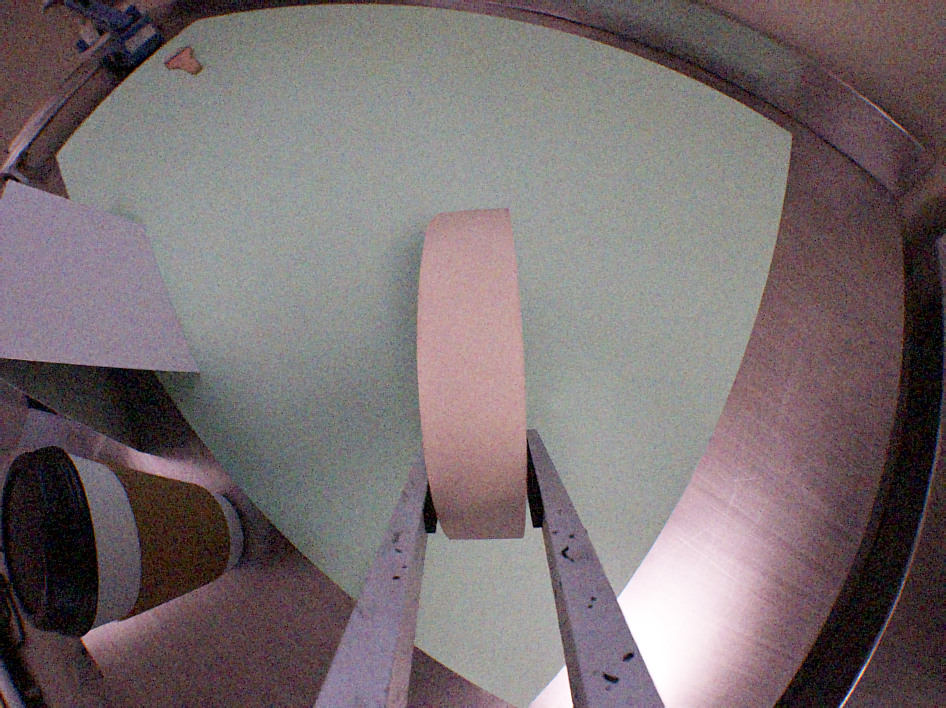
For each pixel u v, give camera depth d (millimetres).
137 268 191
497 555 139
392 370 169
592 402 155
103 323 138
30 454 63
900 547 112
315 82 262
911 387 162
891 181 170
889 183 173
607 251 177
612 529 137
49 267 120
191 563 106
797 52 160
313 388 170
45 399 103
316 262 193
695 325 161
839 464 130
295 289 189
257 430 166
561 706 114
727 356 154
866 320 151
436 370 67
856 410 137
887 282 156
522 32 259
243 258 202
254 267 198
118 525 77
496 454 67
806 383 146
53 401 109
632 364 158
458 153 209
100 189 277
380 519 148
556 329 167
